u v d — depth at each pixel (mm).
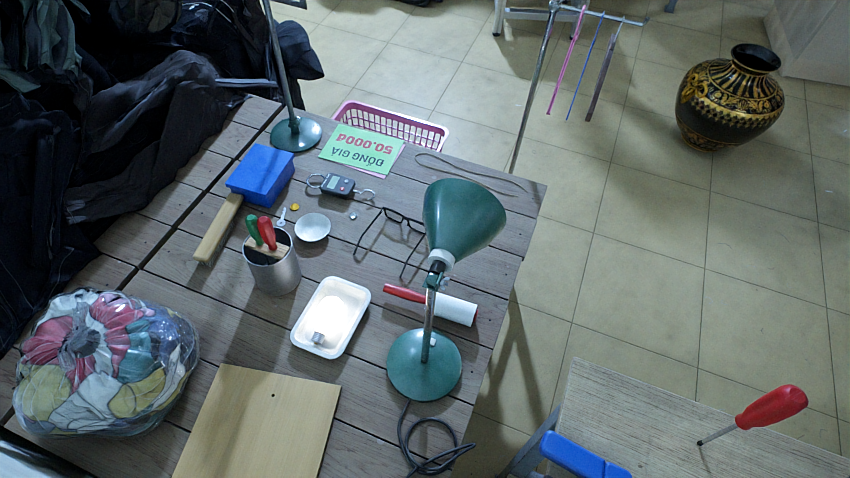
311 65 1880
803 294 1711
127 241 1220
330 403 990
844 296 1711
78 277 1157
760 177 2036
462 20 2662
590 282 1715
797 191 1996
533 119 2207
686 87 1934
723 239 1842
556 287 1699
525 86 2344
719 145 1988
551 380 1505
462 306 1083
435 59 2449
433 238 786
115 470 919
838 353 1585
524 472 1099
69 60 964
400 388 1008
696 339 1599
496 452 1379
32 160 1048
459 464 1358
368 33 2565
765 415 521
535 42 2560
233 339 1078
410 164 1403
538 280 1713
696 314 1653
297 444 943
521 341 1578
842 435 1434
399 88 2308
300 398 994
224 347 1067
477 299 1154
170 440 953
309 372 1040
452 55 2473
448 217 777
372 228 1265
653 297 1687
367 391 1020
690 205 1935
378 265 1201
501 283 1180
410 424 984
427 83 2336
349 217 1284
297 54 1790
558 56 2494
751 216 1911
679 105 2013
